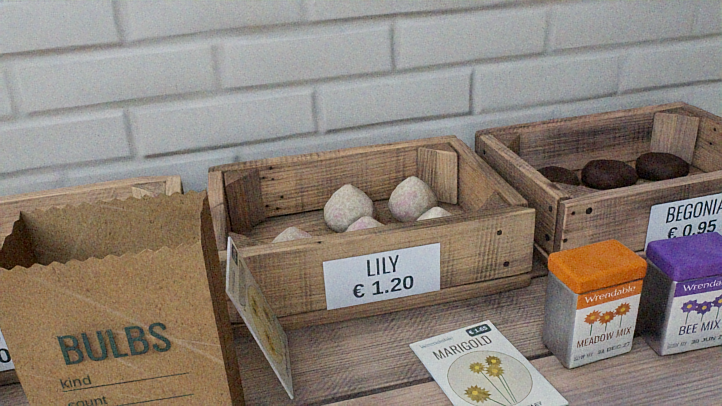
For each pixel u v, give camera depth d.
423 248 0.564
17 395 0.516
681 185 0.606
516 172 0.670
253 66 0.713
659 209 0.610
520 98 0.810
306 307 0.565
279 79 0.726
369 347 0.547
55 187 0.718
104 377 0.374
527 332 0.554
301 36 0.713
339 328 0.573
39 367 0.363
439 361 0.523
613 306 0.492
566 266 0.483
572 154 0.795
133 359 0.373
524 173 0.653
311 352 0.545
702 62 0.852
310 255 0.543
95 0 0.646
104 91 0.687
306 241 0.544
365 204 0.679
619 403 0.474
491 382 0.497
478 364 0.516
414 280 0.577
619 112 0.793
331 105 0.753
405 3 0.723
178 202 0.411
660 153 0.781
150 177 0.691
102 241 0.413
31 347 0.357
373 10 0.718
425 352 0.533
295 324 0.571
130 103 0.701
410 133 0.793
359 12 0.715
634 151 0.816
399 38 0.742
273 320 0.538
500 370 0.509
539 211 0.635
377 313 0.586
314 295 0.561
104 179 0.726
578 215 0.590
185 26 0.679
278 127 0.749
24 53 0.653
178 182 0.673
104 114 0.698
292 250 0.537
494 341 0.541
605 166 0.764
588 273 0.473
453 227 0.563
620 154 0.813
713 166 0.766
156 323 0.362
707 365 0.504
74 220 0.404
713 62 0.856
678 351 0.515
